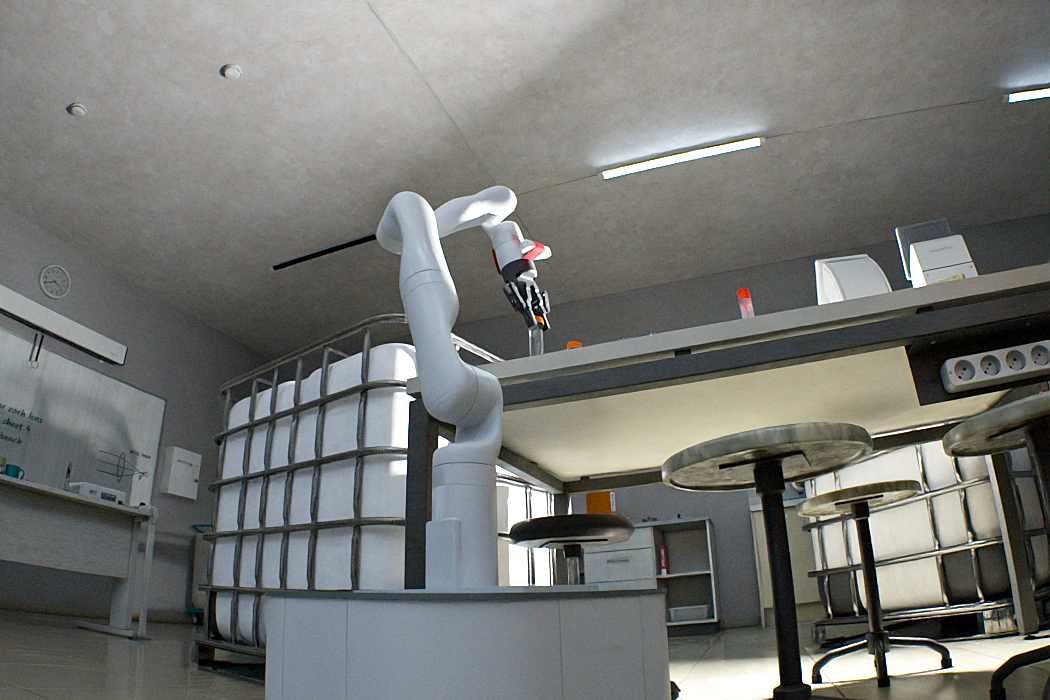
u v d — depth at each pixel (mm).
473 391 855
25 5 2442
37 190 3842
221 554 2120
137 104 3255
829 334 997
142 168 3801
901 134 3709
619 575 4209
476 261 5228
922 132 3671
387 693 509
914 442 1700
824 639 2197
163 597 4880
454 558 757
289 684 620
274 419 2109
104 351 4643
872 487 1398
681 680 1826
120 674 1562
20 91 2967
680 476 1023
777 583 893
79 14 2580
